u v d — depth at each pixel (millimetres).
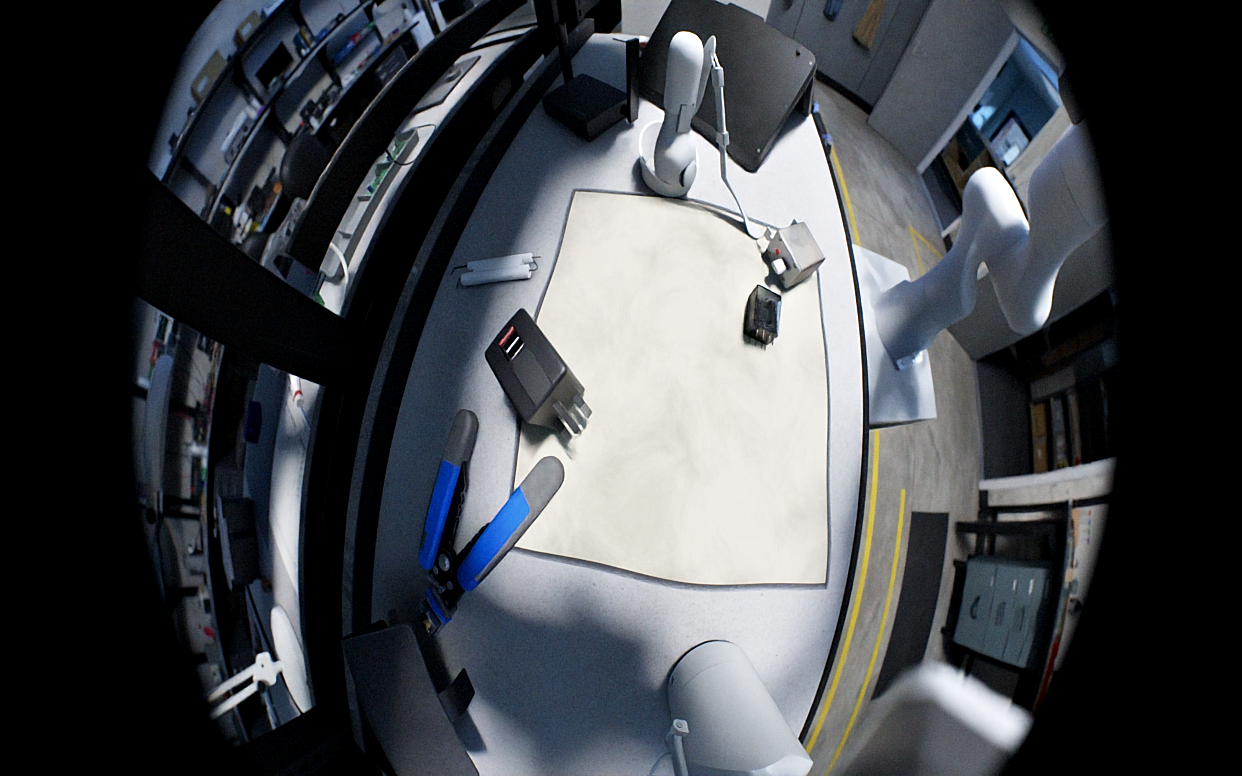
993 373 853
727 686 104
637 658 152
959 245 183
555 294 230
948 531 654
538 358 145
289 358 115
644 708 138
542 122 312
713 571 167
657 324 221
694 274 233
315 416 176
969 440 770
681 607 163
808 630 145
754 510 178
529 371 142
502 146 285
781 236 207
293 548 149
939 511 708
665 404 203
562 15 362
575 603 166
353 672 70
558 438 199
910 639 528
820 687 123
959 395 867
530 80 303
